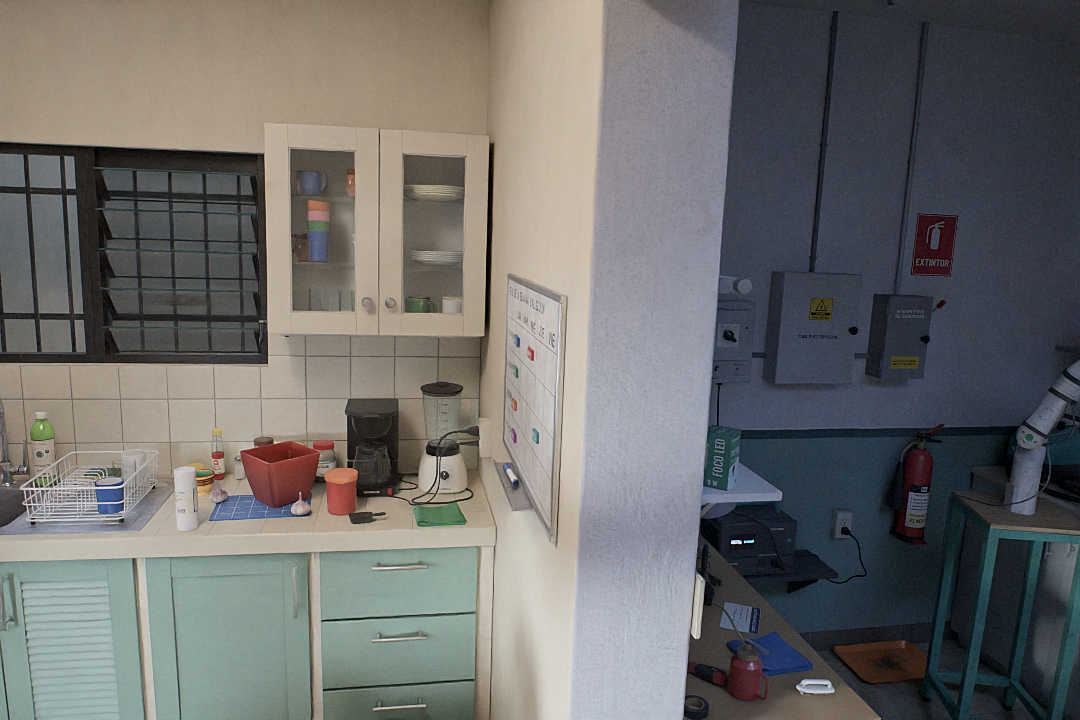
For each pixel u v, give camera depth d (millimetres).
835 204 2995
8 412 2566
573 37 1339
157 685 2256
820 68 2883
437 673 2419
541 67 1646
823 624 3343
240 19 2484
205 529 2233
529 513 1772
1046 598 2932
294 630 2305
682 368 1281
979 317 3211
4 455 2494
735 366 2934
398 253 2431
